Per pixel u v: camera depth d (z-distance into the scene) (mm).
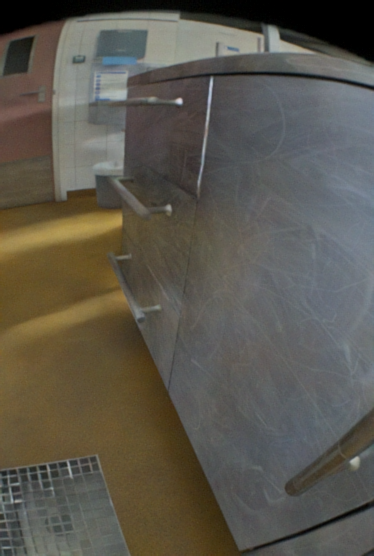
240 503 490
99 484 897
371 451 217
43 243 1561
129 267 865
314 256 237
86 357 1037
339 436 255
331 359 251
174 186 452
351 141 145
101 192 1819
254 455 420
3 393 926
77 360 1027
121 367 1016
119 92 1374
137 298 859
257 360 368
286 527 358
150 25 765
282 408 338
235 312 391
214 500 745
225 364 452
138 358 1044
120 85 1322
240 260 349
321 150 176
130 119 540
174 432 872
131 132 561
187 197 423
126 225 793
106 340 1092
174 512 721
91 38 853
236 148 274
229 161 296
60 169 1805
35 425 862
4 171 1689
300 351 289
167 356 713
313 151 184
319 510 290
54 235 1627
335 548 261
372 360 206
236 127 255
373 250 177
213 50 1365
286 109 179
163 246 574
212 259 413
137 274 803
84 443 836
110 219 1787
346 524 247
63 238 1600
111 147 1765
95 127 1600
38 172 1781
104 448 830
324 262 228
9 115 1327
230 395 457
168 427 882
